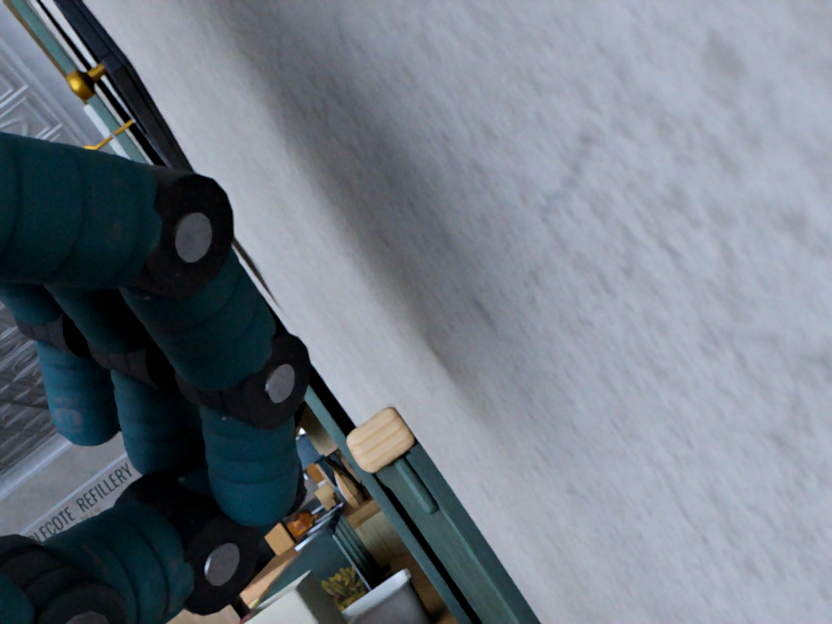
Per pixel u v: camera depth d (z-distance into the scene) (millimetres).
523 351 150
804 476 78
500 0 71
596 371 119
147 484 196
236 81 232
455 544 562
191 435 195
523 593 473
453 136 109
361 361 492
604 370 116
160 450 194
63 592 165
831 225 51
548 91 76
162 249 139
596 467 154
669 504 126
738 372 78
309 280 454
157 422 191
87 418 208
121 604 175
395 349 316
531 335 139
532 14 68
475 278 148
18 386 9149
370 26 107
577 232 93
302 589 1550
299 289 567
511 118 88
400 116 123
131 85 571
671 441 108
